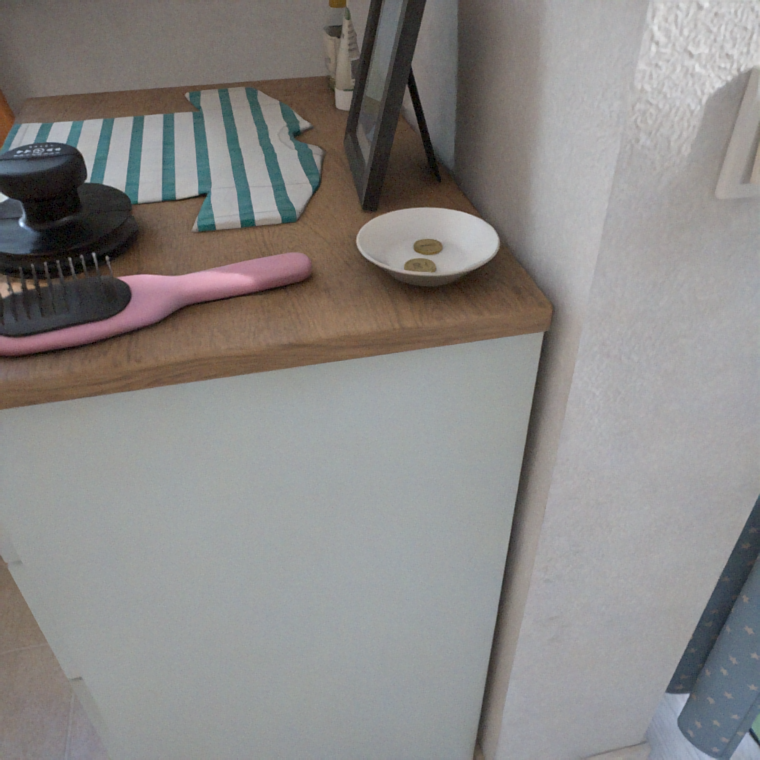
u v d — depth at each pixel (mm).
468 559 694
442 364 534
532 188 558
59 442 498
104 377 460
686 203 464
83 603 606
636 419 584
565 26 470
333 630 716
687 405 588
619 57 414
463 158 705
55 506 533
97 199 594
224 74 1208
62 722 1142
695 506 682
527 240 582
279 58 1212
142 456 522
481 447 599
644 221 465
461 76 676
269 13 1167
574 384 543
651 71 403
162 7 1127
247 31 1176
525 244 587
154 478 538
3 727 1137
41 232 554
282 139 761
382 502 614
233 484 560
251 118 823
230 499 570
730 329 545
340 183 682
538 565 683
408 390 542
